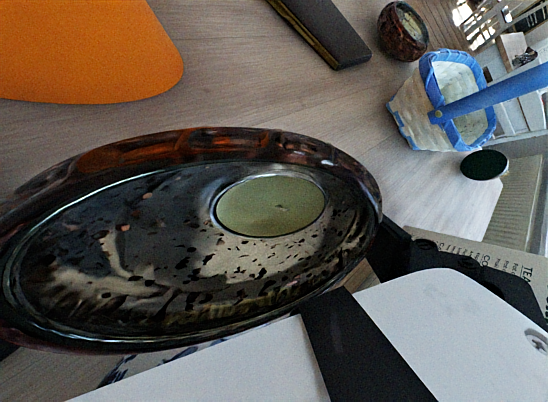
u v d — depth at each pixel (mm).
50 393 91
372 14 276
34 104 97
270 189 75
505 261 135
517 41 1030
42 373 90
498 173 341
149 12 97
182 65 133
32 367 89
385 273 76
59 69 83
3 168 90
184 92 134
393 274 75
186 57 137
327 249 90
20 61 75
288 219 82
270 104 171
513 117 1069
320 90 206
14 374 86
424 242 78
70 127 103
